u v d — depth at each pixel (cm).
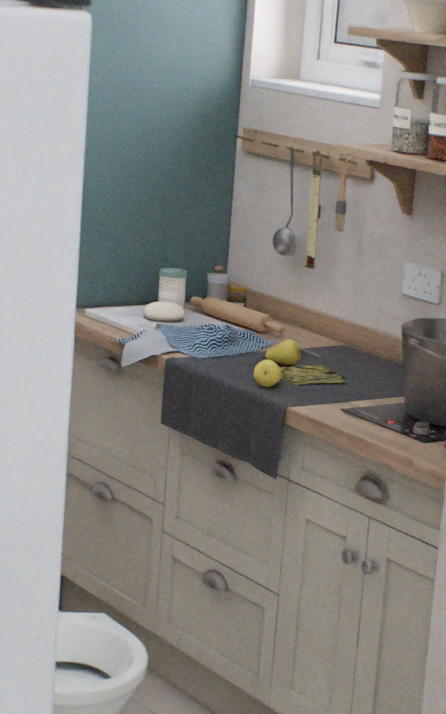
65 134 222.4
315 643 430.2
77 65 221.3
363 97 493.6
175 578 478.7
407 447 398.5
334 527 420.1
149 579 487.8
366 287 496.6
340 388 448.2
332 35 534.6
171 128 527.5
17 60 216.5
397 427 413.5
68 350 229.4
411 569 399.7
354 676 417.8
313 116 511.0
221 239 546.2
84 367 510.6
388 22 482.1
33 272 224.1
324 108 506.7
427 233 474.6
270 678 444.8
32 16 216.4
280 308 526.1
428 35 439.5
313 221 504.8
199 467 466.1
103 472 505.4
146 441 486.2
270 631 443.5
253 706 462.0
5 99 216.7
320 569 426.8
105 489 501.6
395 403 435.9
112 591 504.2
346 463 416.2
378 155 457.6
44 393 228.8
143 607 492.0
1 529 229.6
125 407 493.9
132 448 492.3
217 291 537.1
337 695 423.1
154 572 485.6
